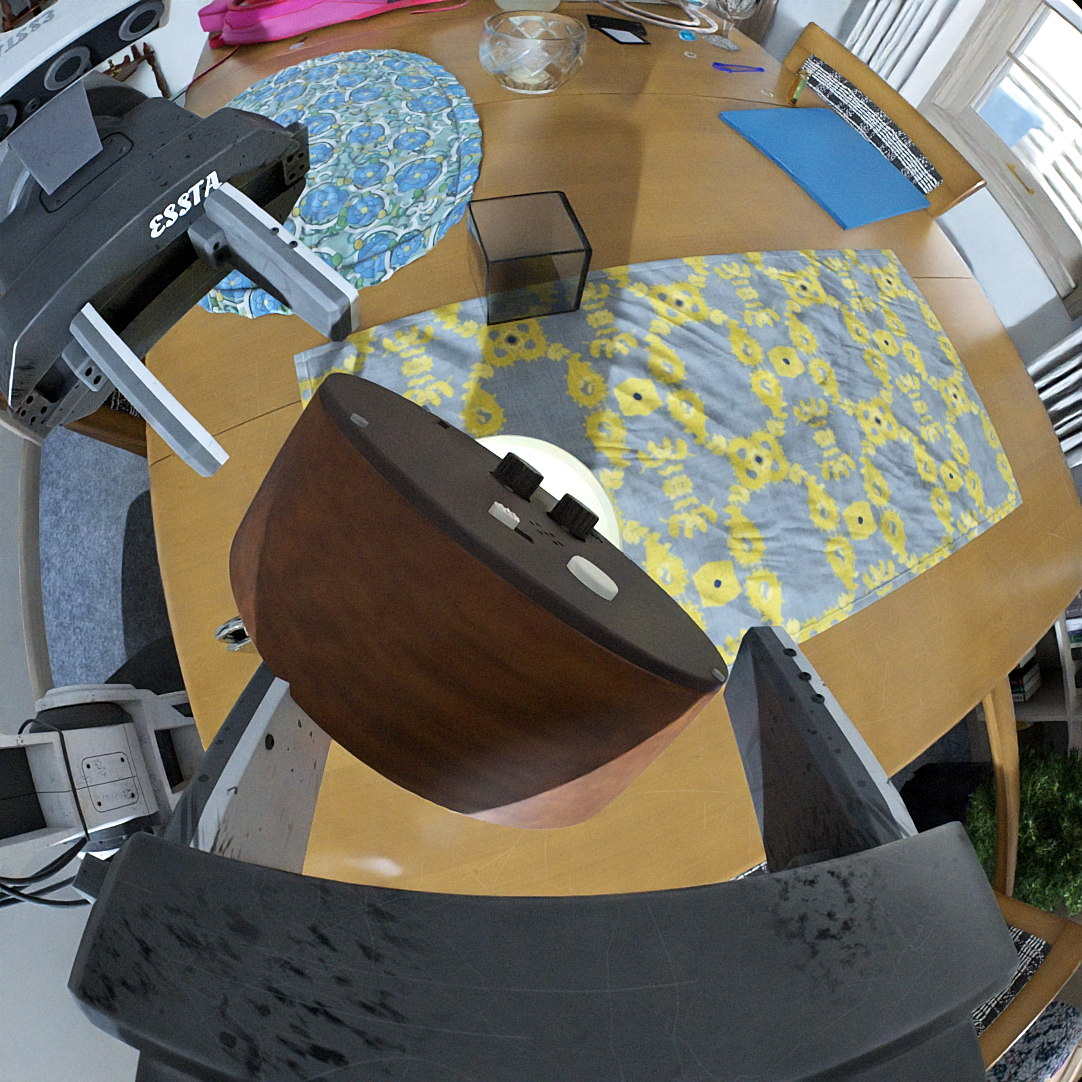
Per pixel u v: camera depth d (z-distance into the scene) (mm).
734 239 470
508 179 463
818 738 72
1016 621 410
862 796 59
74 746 348
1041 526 441
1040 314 834
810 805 68
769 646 95
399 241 429
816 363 442
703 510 398
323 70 503
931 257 518
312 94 486
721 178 495
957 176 485
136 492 1090
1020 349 951
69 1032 378
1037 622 413
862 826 55
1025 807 626
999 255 888
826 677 379
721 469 407
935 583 407
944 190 519
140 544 1064
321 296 120
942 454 439
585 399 410
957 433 448
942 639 396
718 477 405
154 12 56
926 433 441
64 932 588
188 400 384
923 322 480
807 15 965
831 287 470
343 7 518
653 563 386
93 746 373
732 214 480
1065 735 965
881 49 745
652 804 349
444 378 404
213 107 485
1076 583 433
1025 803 628
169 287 125
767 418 422
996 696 455
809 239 486
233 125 101
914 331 473
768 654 93
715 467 407
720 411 419
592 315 428
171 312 135
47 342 91
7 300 77
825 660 382
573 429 403
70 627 996
